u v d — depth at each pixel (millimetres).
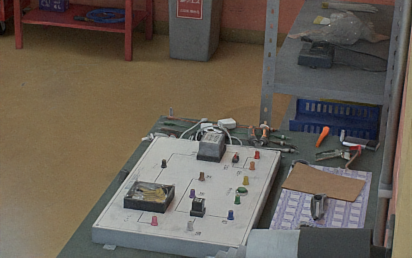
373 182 2784
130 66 6097
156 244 2359
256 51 6482
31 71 5938
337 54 3621
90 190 4458
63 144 4931
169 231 2373
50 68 6003
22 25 6290
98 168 4681
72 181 4538
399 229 856
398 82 1528
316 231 1039
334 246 1017
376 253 1024
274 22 3212
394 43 3151
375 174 2835
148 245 2365
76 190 4452
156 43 6560
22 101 5465
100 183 4530
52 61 6128
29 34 6637
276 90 3303
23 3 6730
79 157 4791
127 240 2373
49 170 4639
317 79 3351
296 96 4276
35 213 4229
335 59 3564
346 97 3258
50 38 6571
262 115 3345
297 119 4012
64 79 5828
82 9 6534
